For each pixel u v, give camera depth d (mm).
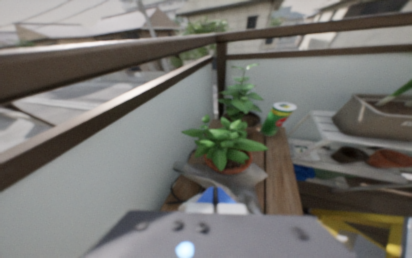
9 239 110
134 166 234
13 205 108
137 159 237
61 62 95
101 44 118
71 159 139
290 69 446
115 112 164
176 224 63
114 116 164
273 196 306
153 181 310
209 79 524
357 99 364
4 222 105
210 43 367
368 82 414
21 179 103
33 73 84
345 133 401
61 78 97
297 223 64
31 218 120
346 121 398
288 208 283
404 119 294
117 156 194
